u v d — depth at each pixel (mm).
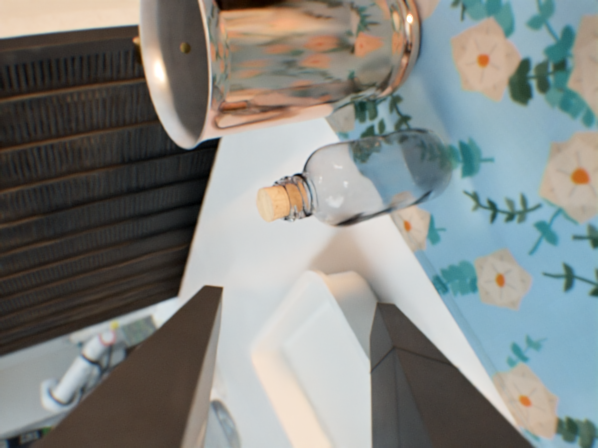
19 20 312
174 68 228
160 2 208
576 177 180
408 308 293
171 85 227
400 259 287
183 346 92
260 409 594
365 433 374
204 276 635
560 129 180
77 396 2126
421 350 103
